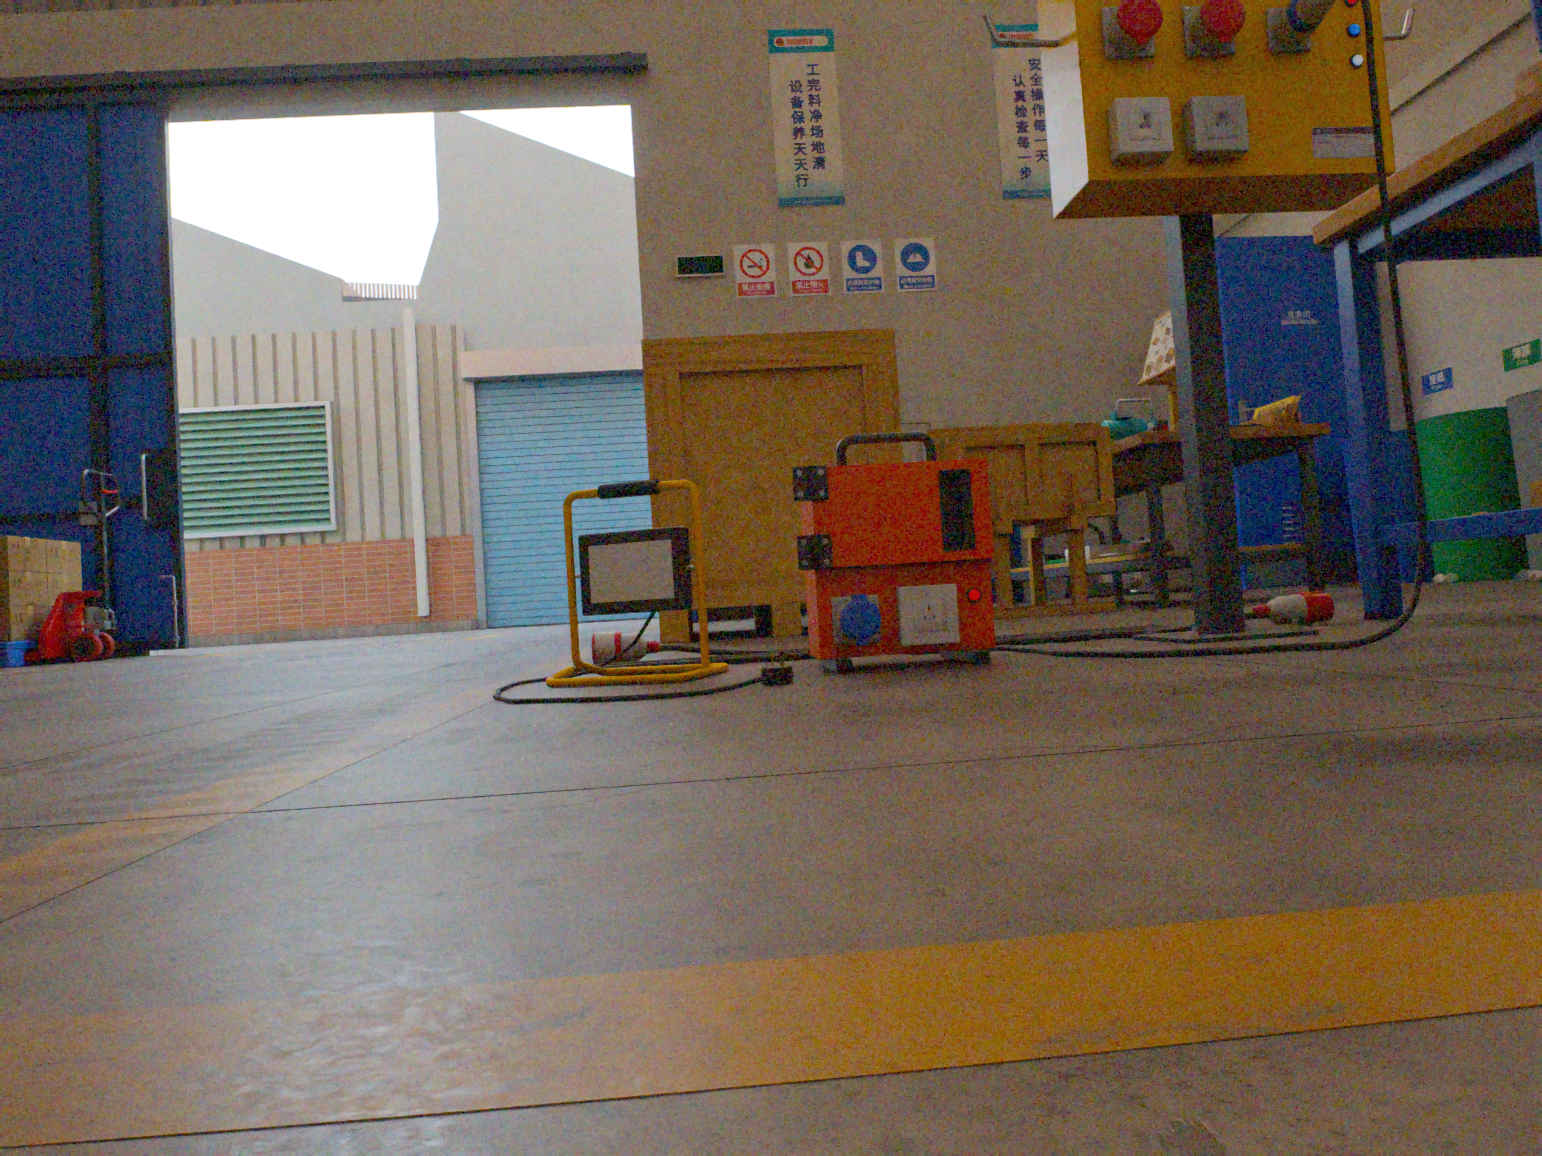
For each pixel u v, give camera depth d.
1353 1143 0.189
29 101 7.150
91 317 7.172
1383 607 1.965
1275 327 5.837
